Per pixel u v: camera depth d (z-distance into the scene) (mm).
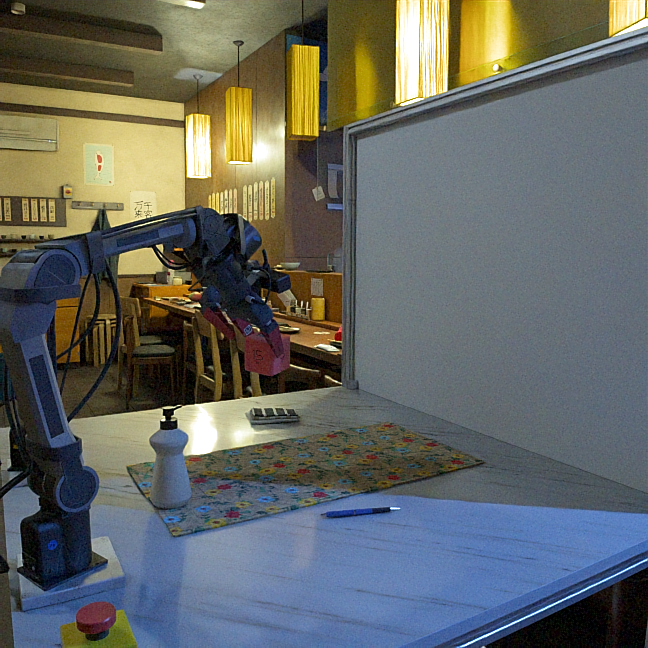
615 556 867
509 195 1343
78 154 6119
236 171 5352
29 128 5678
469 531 942
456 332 1523
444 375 1572
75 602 737
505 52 2584
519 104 1301
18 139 5647
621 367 1122
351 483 1133
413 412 1657
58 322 5780
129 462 1246
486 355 1434
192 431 1469
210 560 849
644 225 1065
